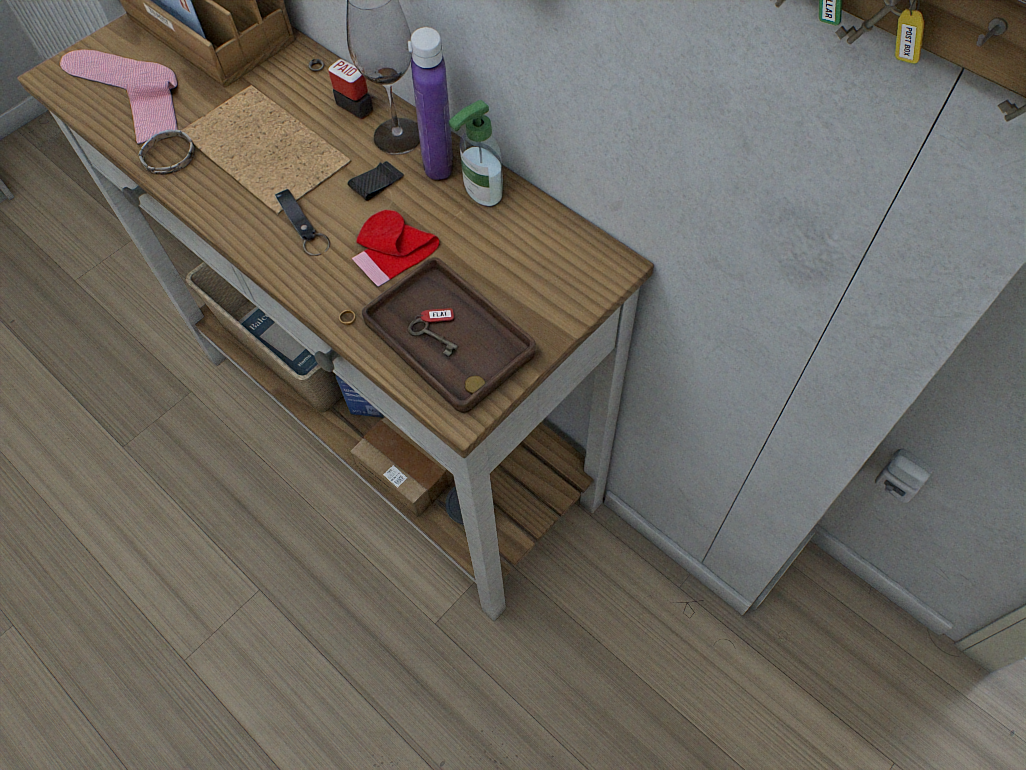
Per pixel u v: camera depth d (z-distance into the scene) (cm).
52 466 188.1
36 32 196.6
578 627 167.6
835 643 164.8
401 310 105.7
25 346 204.1
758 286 98.5
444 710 160.6
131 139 122.6
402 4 110.1
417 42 100.8
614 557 174.4
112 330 205.8
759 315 102.0
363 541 177.6
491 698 161.4
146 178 118.8
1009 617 144.8
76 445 190.5
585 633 167.0
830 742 156.0
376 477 162.2
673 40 82.5
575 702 160.7
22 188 229.7
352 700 161.9
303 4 128.2
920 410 127.0
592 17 88.0
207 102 126.0
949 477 132.7
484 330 103.9
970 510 134.5
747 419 119.7
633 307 116.9
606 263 109.3
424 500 158.9
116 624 170.3
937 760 154.1
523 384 100.7
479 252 110.7
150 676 165.1
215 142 121.4
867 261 84.2
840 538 168.3
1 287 213.2
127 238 220.0
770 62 76.3
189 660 166.4
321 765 156.4
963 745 155.2
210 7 122.3
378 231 111.7
